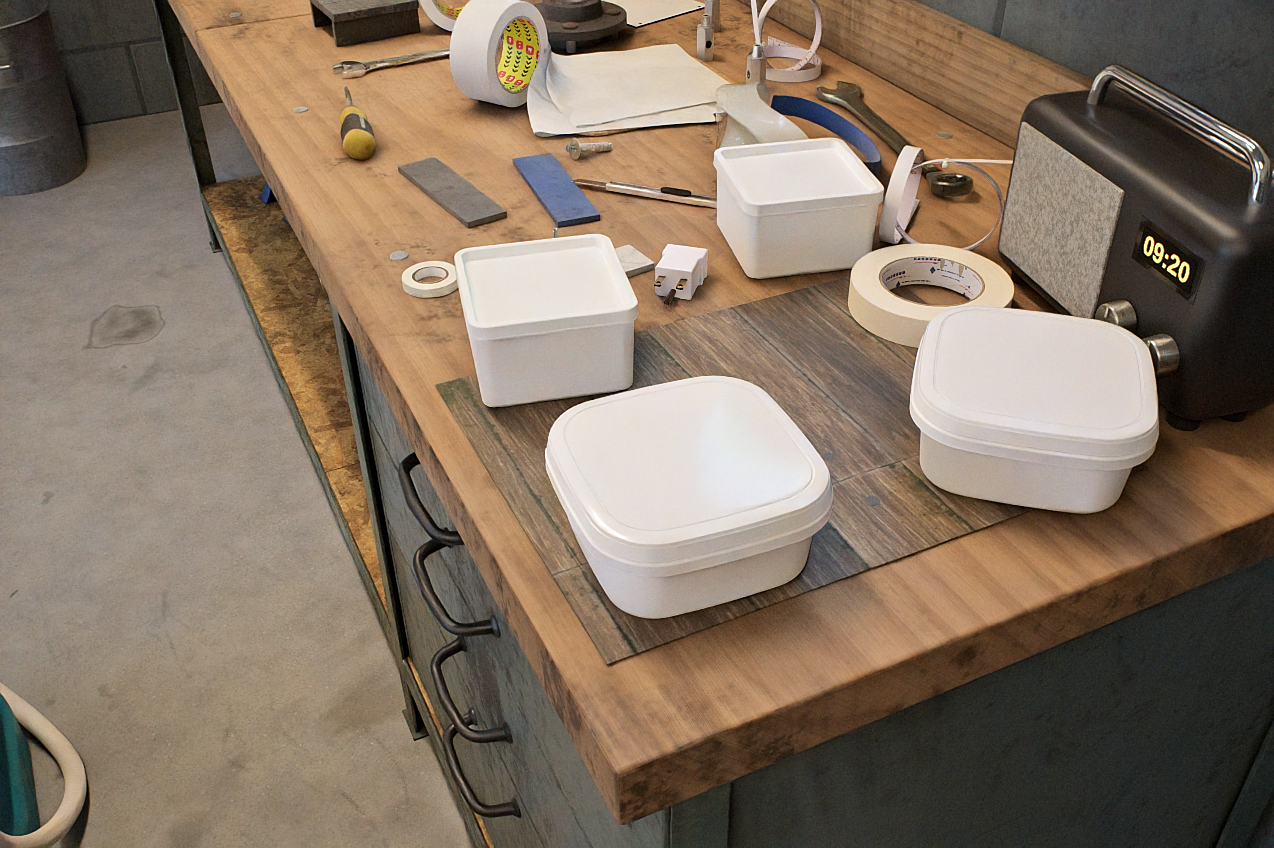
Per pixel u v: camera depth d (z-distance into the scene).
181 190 3.272
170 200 3.221
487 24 1.239
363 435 1.426
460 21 1.253
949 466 0.744
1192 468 0.783
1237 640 0.911
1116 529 0.735
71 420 2.400
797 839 0.780
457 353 0.907
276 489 2.213
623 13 1.477
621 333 0.822
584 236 0.897
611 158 1.197
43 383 2.509
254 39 1.508
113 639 1.910
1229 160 0.804
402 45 1.482
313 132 1.261
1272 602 0.902
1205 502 0.755
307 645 1.894
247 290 2.493
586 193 1.132
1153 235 0.782
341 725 1.763
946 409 0.720
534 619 0.679
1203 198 0.756
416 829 1.617
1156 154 0.810
